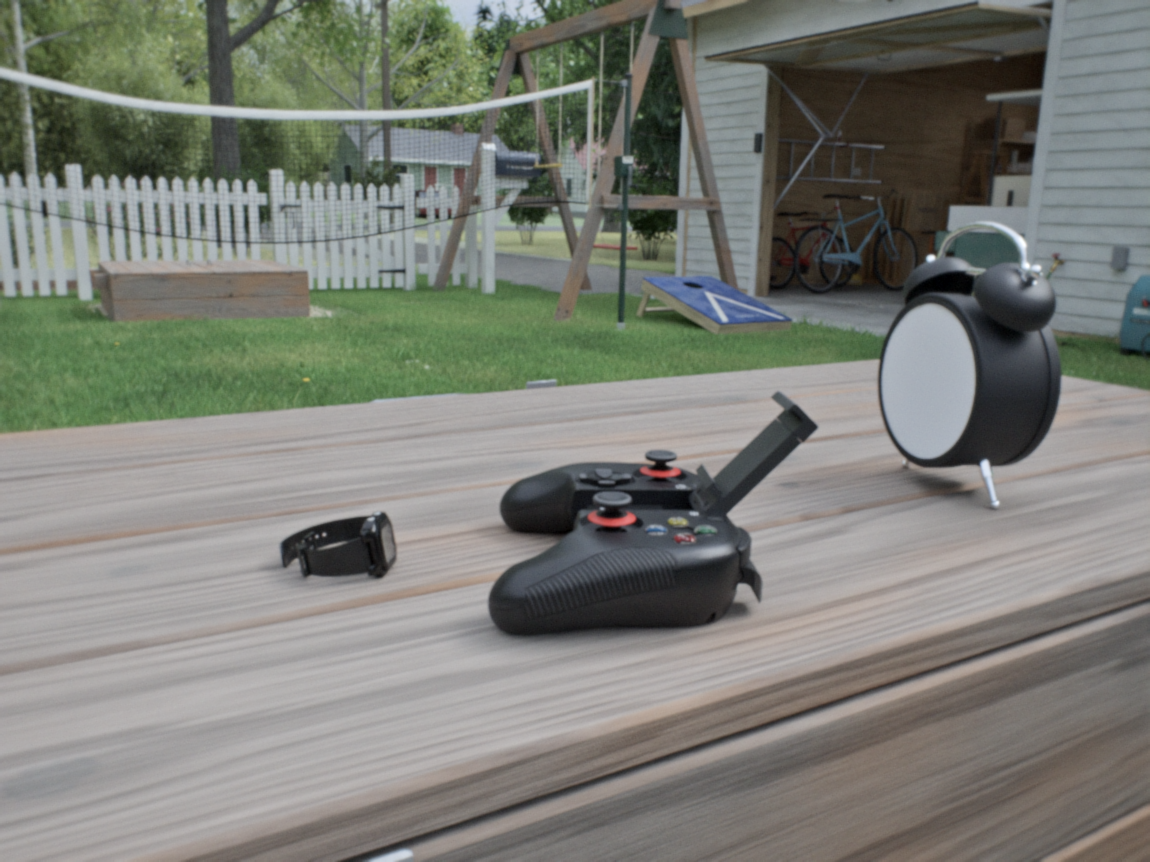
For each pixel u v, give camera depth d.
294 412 0.808
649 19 6.367
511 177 8.175
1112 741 0.510
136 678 0.354
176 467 0.634
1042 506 0.591
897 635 0.405
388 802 0.291
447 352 4.938
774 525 0.551
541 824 0.321
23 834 0.266
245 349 4.987
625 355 4.987
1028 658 0.451
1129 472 0.675
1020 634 0.447
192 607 0.417
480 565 0.474
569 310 6.469
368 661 0.372
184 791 0.287
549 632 0.395
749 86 8.612
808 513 0.567
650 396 0.911
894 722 0.408
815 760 0.387
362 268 8.248
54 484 0.591
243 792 0.287
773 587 0.454
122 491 0.580
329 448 0.692
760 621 0.416
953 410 0.580
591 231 6.425
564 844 0.328
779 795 0.380
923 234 10.653
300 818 0.278
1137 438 0.781
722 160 9.036
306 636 0.392
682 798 0.353
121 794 0.285
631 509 0.470
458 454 0.684
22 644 0.379
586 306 7.316
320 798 0.285
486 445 0.711
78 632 0.391
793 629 0.409
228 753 0.308
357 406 0.837
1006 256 7.253
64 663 0.370
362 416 0.799
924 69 10.793
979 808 0.457
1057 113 6.080
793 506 0.580
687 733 0.349
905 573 0.475
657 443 0.729
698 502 0.460
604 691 0.353
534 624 0.388
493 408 0.842
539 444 0.718
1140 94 5.624
